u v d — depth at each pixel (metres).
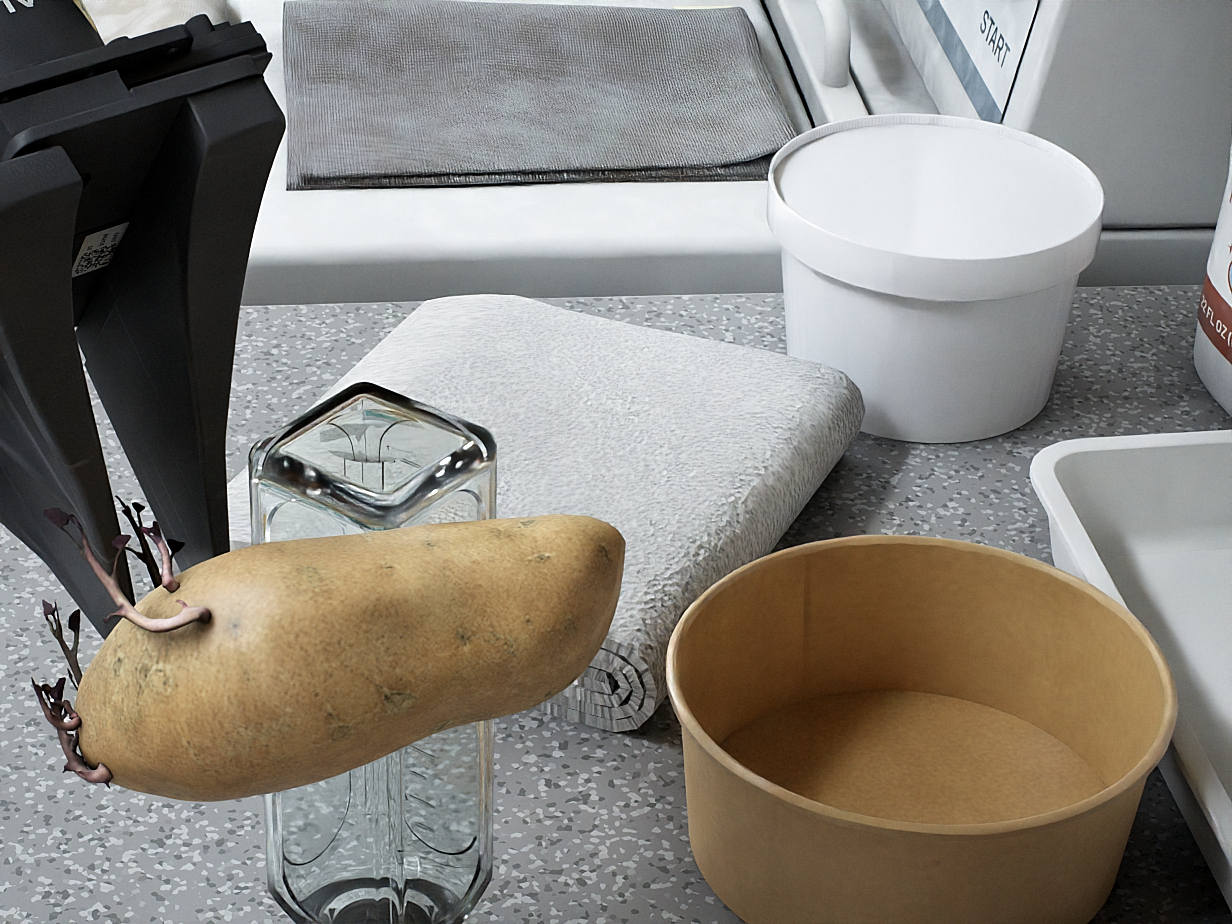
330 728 0.570
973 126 1.107
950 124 1.110
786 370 1.026
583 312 1.141
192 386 0.621
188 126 0.591
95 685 0.589
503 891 0.832
